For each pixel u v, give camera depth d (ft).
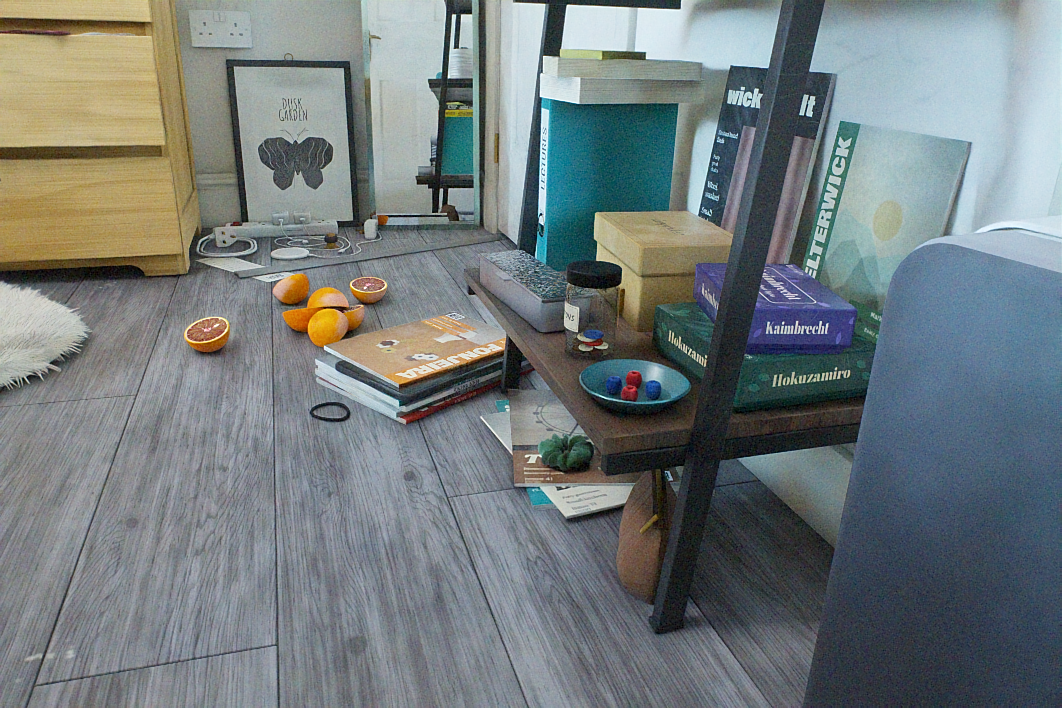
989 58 2.095
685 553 2.302
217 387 3.944
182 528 2.823
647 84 3.185
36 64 4.832
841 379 2.370
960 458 0.994
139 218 5.399
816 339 2.280
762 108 1.897
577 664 2.262
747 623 2.441
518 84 6.219
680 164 3.776
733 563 2.722
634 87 3.166
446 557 2.711
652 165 3.610
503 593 2.543
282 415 3.677
